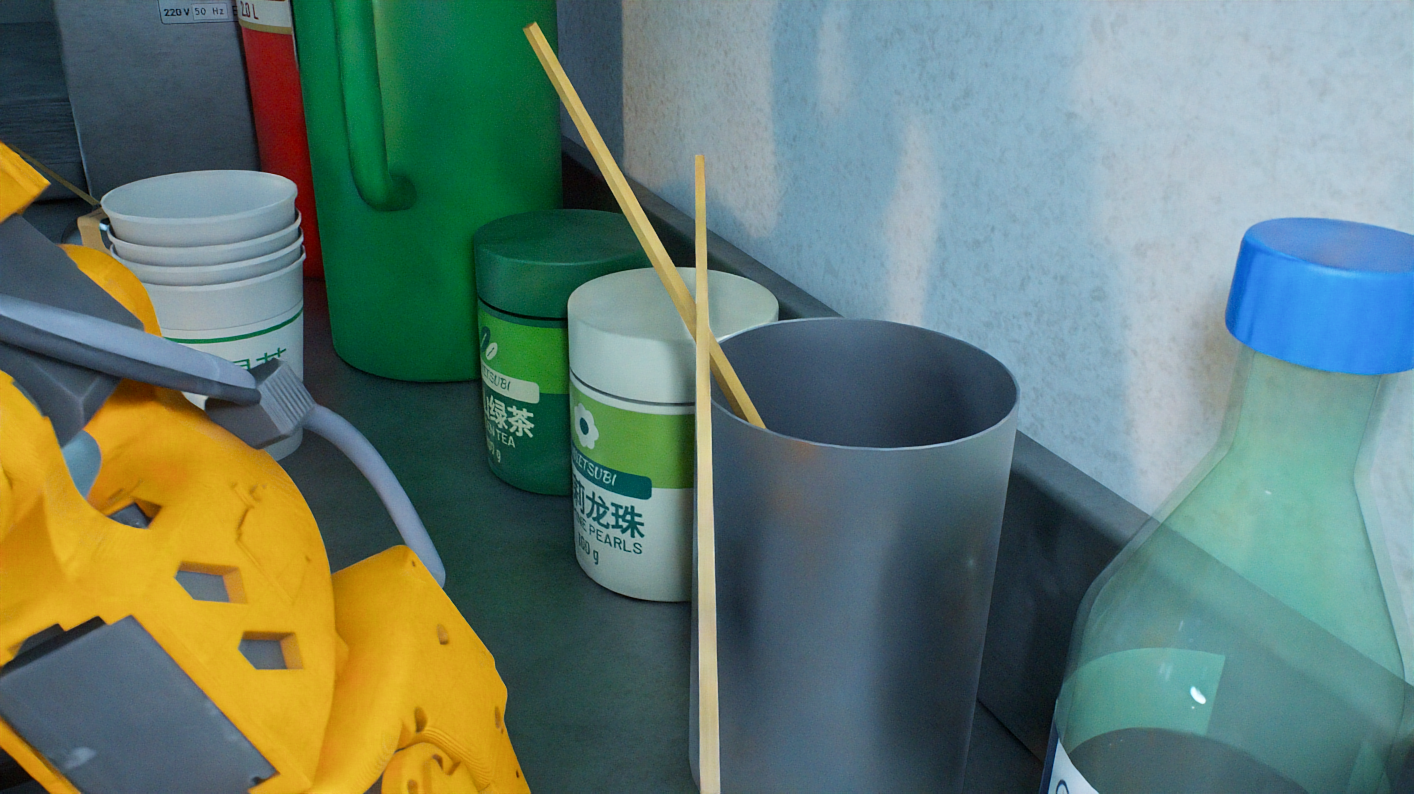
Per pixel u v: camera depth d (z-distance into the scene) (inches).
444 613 8.34
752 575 11.72
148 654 6.06
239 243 18.66
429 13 20.91
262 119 28.32
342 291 23.80
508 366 19.22
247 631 6.67
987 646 14.99
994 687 15.00
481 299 19.39
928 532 11.19
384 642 7.81
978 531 11.61
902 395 13.84
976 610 12.19
